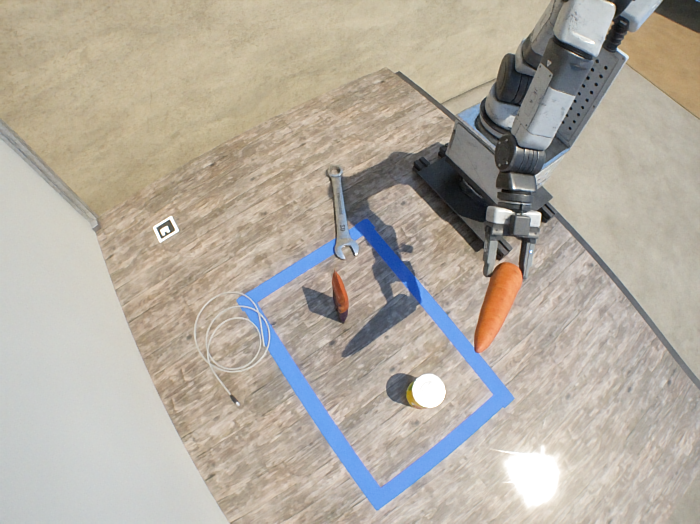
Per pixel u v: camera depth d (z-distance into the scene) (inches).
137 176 53.66
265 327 37.56
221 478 31.13
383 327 37.49
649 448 30.71
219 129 57.20
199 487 29.24
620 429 31.88
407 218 43.00
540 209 42.15
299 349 36.58
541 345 36.29
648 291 68.30
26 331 19.20
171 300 38.85
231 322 37.80
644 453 30.54
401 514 29.75
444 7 62.89
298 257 40.95
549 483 30.19
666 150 87.30
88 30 32.61
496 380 34.91
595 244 73.38
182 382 35.05
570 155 84.48
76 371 22.61
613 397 33.43
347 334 37.21
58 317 24.10
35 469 13.86
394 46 65.02
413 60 71.39
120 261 40.97
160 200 44.65
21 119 34.63
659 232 74.85
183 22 39.28
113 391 26.19
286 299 38.86
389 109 50.96
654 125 91.88
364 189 44.81
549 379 34.71
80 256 34.35
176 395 34.47
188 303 38.70
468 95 93.14
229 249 41.47
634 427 31.83
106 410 23.47
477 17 70.38
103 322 31.77
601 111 92.92
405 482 31.02
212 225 42.88
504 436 32.51
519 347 36.28
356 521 29.55
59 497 14.14
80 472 16.63
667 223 76.02
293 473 31.49
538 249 41.16
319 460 32.02
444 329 37.29
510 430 32.73
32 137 37.12
